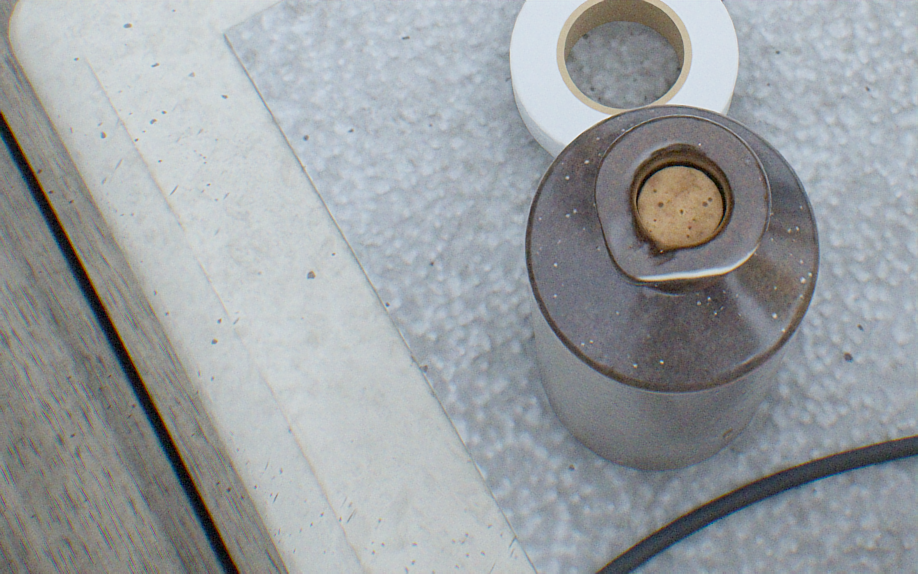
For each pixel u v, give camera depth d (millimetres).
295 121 521
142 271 514
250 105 524
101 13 536
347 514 474
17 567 1029
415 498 476
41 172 1131
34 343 1084
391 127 520
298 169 516
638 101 525
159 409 1068
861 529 473
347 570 470
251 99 525
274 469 483
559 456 480
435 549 470
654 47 533
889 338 495
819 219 510
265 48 531
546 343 403
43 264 1106
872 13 539
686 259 348
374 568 468
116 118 522
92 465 1054
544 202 387
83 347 1084
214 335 497
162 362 1080
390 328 496
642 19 533
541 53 511
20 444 1059
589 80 528
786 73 530
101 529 1038
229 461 1055
